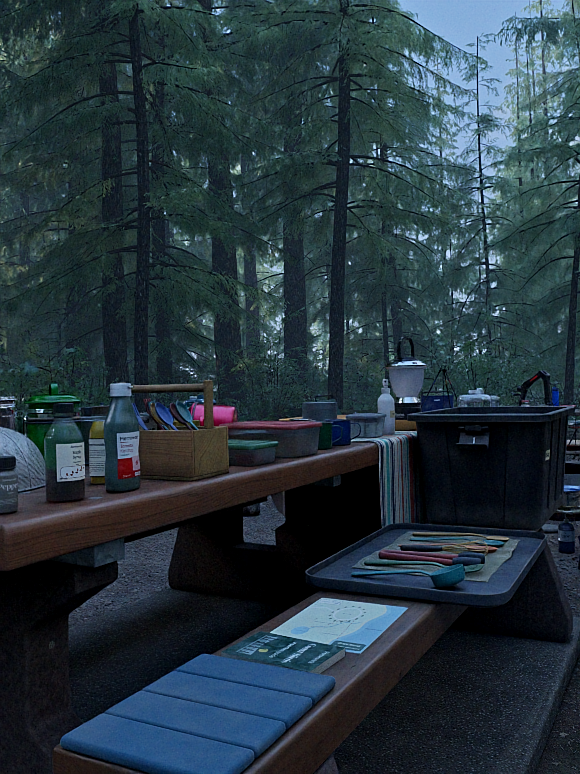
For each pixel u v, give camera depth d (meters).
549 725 2.227
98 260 12.882
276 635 1.427
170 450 1.532
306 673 1.231
